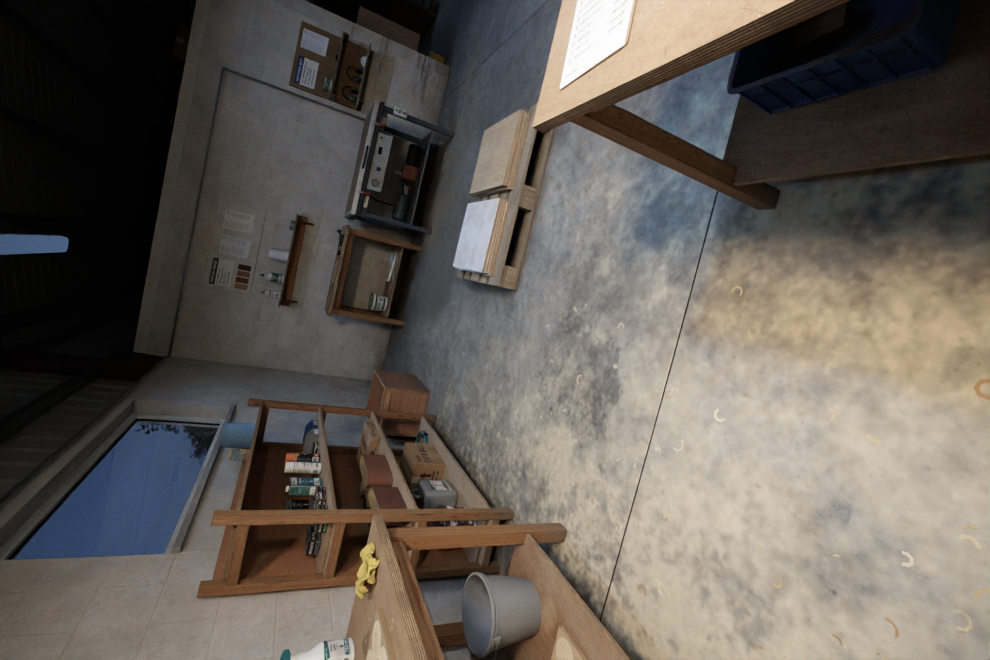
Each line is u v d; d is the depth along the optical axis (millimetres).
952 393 934
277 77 4790
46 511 2258
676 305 1648
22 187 5259
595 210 2218
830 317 1171
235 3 4532
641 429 1690
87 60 6917
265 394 4348
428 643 1201
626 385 1805
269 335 5185
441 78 5504
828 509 1096
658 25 717
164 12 10260
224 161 4719
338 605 1957
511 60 3658
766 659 1157
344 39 4940
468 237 3183
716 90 1659
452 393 3479
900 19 957
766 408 1279
